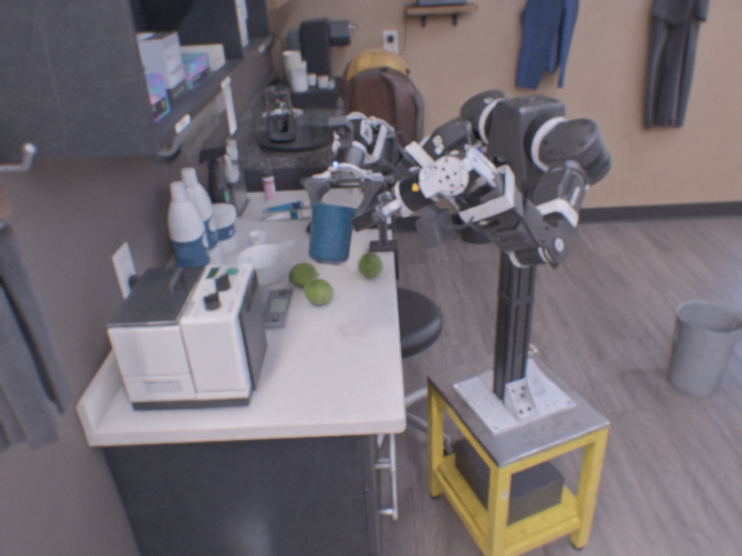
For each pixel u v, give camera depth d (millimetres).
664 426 2105
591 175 1079
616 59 3163
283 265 1476
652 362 2420
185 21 1390
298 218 1827
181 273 1096
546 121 1135
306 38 2861
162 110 951
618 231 3496
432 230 927
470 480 1702
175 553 1247
